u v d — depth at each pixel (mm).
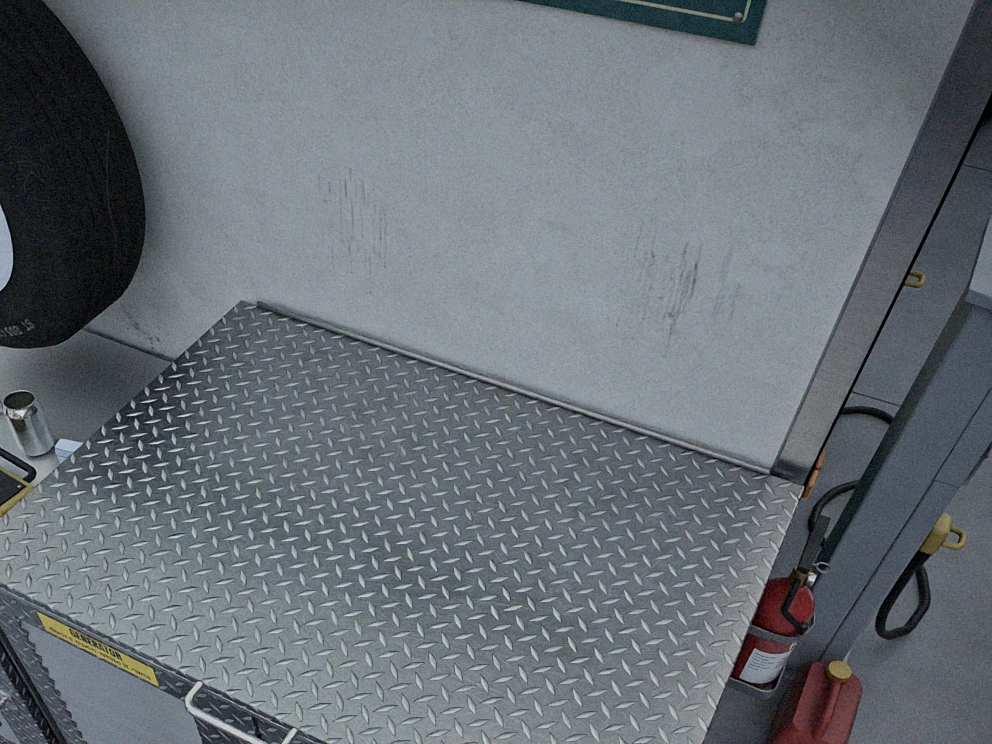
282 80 1344
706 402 1378
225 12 1312
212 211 1590
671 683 1157
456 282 1445
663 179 1178
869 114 1018
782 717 2285
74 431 1780
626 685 1156
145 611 1236
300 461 1411
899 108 1001
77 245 1469
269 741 1214
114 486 1382
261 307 1653
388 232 1441
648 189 1196
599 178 1217
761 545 1296
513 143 1241
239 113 1421
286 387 1519
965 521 2873
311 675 1170
